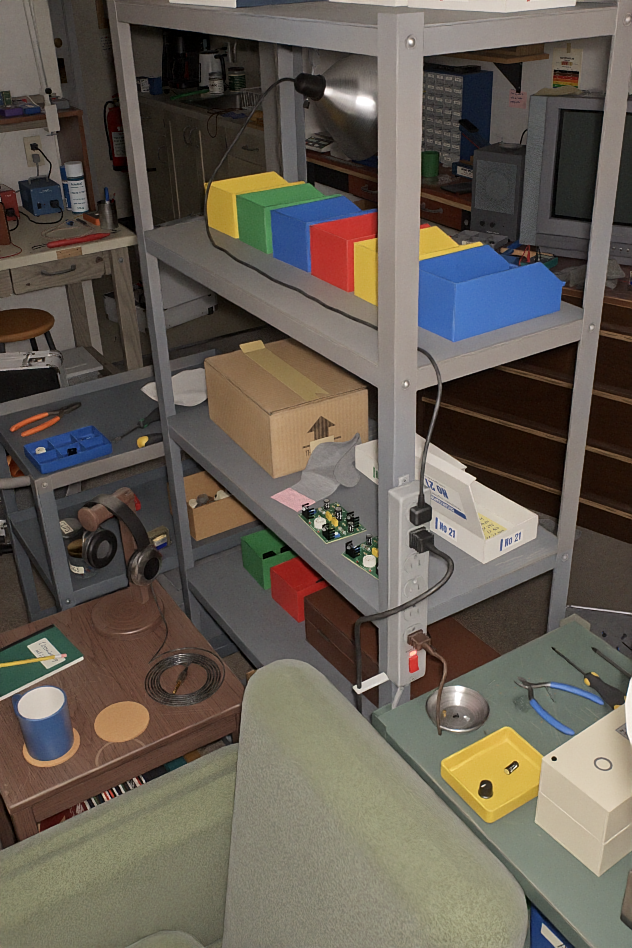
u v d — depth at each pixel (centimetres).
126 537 182.0
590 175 284.8
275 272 149.5
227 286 146.7
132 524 172.8
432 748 129.4
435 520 150.8
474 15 103.9
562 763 111.9
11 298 397.9
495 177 312.8
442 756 128.1
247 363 181.2
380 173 104.0
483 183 316.5
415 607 128.1
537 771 124.9
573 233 294.2
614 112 115.0
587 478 300.2
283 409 163.7
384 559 128.5
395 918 103.9
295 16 111.0
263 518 161.2
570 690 137.4
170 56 616.3
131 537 181.1
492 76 381.0
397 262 106.6
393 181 102.4
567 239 295.7
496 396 310.0
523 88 371.6
